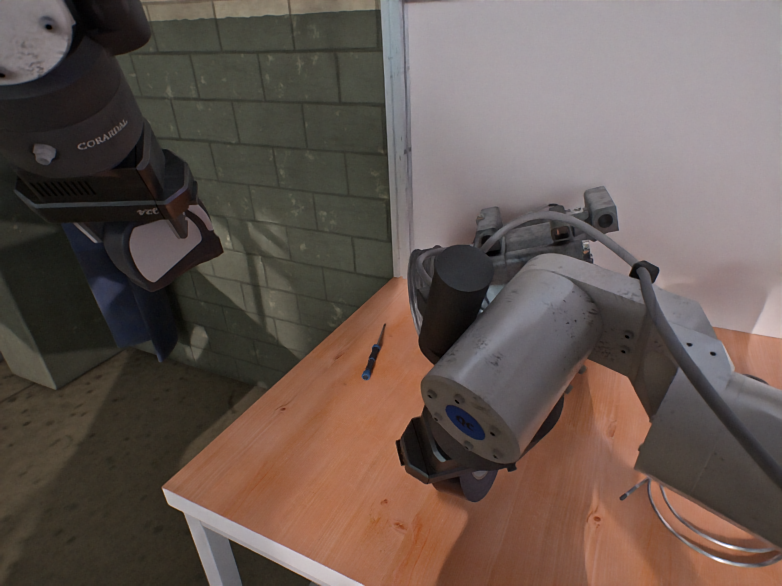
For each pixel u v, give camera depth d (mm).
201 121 1502
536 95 904
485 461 342
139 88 1551
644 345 266
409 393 798
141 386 2032
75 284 2015
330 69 1242
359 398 791
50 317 1950
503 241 772
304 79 1287
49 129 278
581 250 691
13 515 1499
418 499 616
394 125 1021
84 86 272
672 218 895
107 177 344
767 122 776
